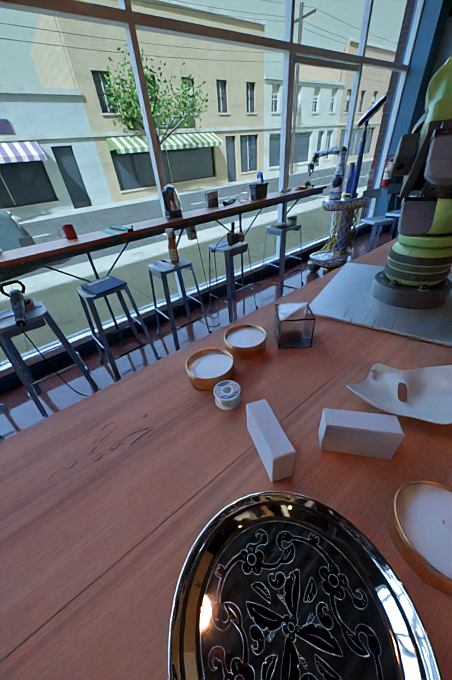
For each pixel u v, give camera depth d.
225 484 0.353
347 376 0.497
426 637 0.214
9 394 2.154
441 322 0.593
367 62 3.210
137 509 0.338
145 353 2.445
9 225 4.521
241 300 3.164
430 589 0.252
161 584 0.275
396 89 3.946
